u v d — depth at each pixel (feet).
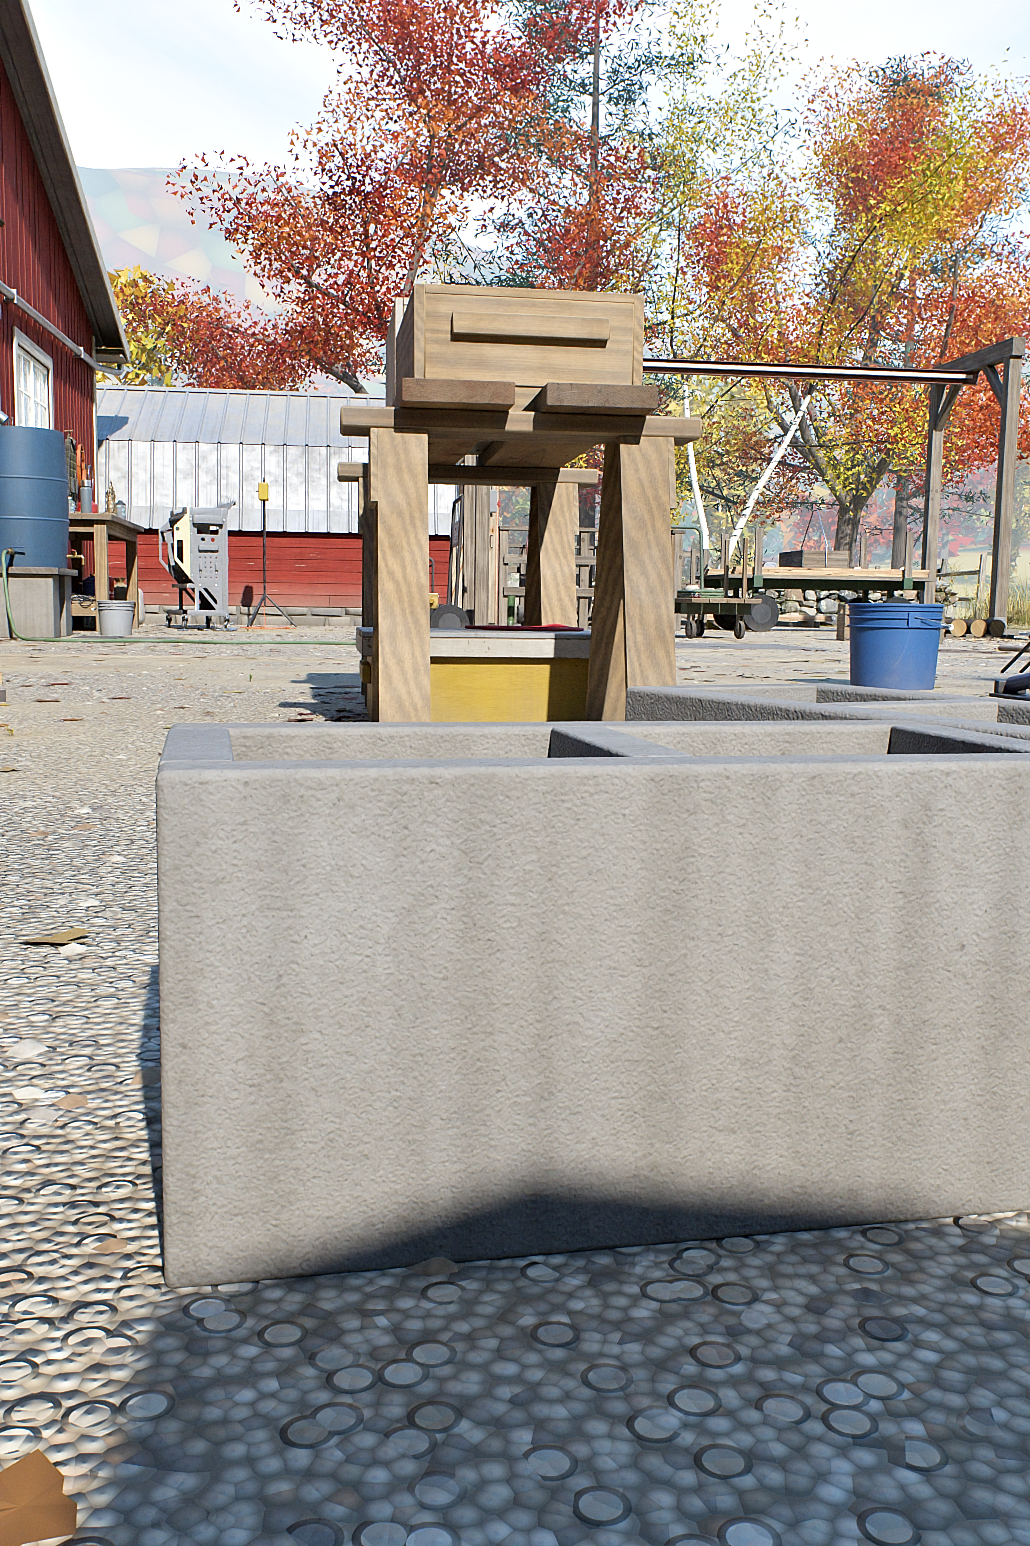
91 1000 2.808
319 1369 1.471
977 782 1.783
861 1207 1.826
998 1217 1.865
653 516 8.049
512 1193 1.714
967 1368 1.492
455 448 9.974
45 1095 2.268
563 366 7.923
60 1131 2.116
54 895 3.793
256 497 47.134
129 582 38.565
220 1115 1.620
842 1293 1.651
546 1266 1.707
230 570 46.891
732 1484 1.288
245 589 46.907
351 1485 1.278
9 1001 2.792
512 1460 1.319
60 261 38.904
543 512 11.224
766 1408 1.411
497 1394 1.429
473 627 10.048
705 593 36.657
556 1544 1.202
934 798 1.773
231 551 46.914
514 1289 1.649
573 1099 1.716
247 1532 1.212
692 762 1.719
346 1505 1.250
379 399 52.011
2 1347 1.504
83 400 42.497
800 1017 1.770
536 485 11.536
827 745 2.308
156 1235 1.775
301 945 1.615
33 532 27.731
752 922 1.739
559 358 7.914
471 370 7.848
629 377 7.988
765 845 1.729
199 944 1.589
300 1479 1.286
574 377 7.941
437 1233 1.698
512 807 1.650
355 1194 1.669
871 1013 1.792
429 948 1.650
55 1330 1.541
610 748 1.884
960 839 1.789
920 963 1.799
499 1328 1.560
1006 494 47.682
